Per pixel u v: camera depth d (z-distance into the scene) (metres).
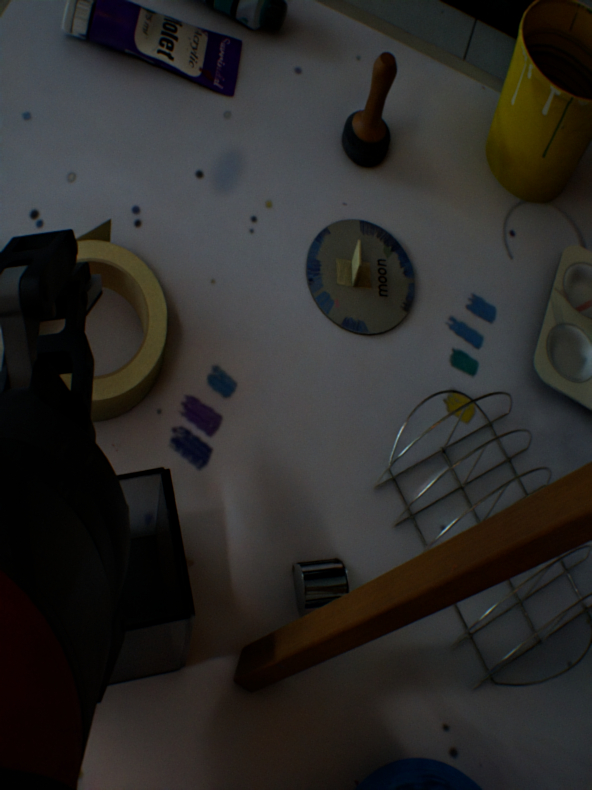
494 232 0.827
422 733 0.651
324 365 0.749
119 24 0.813
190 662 0.645
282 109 0.840
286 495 0.702
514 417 0.759
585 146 0.804
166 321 0.712
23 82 0.807
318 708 0.647
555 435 0.759
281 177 0.811
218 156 0.809
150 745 0.619
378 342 0.765
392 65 0.767
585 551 0.724
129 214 0.772
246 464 0.706
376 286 0.783
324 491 0.708
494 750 0.654
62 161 0.782
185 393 0.720
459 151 0.856
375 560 0.694
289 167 0.817
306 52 0.871
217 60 0.843
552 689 0.678
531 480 0.740
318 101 0.851
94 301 0.442
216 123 0.822
